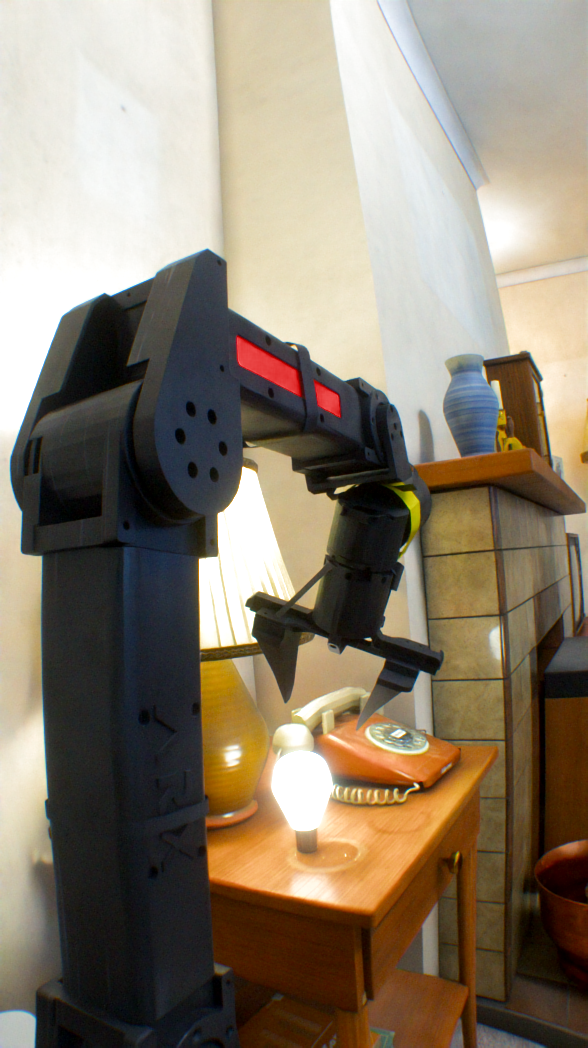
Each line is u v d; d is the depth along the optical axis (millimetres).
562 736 1253
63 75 793
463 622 992
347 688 884
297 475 1059
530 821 1127
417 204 1361
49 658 227
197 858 225
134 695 210
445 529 1011
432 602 1020
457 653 995
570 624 2006
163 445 213
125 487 214
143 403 215
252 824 654
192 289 236
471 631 984
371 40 1277
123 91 912
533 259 3111
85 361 292
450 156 1952
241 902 529
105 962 197
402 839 577
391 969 513
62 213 788
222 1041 213
